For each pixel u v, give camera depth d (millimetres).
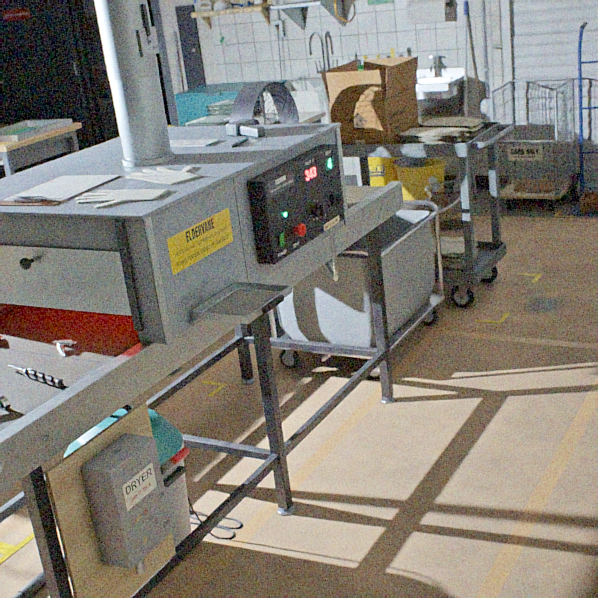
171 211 2514
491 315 4727
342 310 4124
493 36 6559
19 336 2769
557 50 6333
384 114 4678
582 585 2754
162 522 2473
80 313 2892
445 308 4888
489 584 2808
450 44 6723
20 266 2637
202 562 3085
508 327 4562
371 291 3821
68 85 8464
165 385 4417
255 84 4453
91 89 8801
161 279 2487
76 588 2346
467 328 4611
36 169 3162
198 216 2621
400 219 4615
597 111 6342
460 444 3587
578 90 6063
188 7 7630
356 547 3059
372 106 4694
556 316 4616
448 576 2866
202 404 4181
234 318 2543
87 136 8634
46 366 2528
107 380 2408
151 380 2563
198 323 2733
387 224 4659
